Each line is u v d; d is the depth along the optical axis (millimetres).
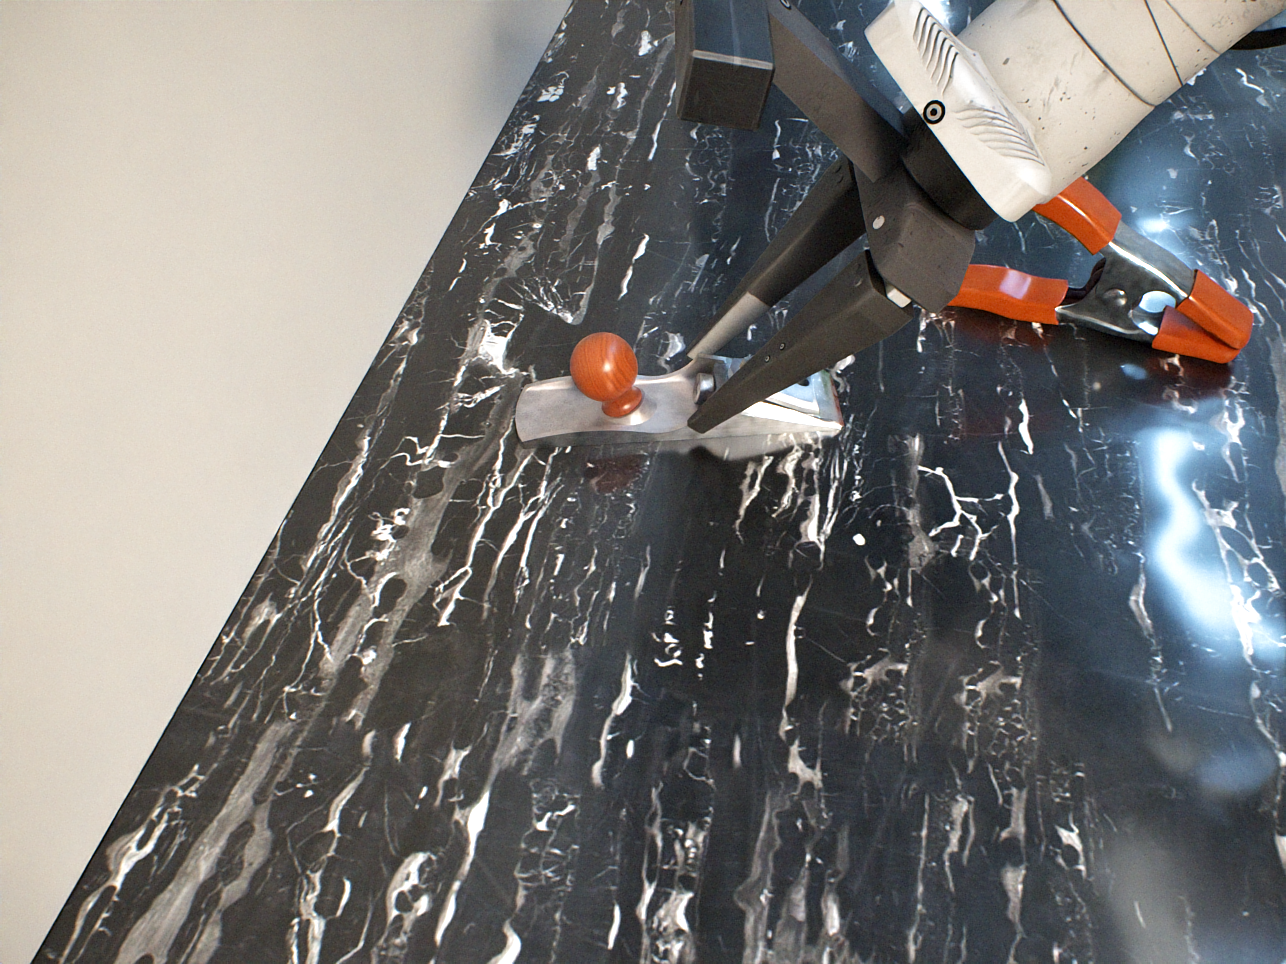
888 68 428
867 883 413
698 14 414
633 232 725
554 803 441
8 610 378
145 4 420
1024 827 426
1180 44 421
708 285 680
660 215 737
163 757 465
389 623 508
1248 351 613
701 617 502
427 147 693
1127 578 507
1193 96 812
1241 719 454
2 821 386
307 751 463
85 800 427
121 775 448
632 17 955
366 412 612
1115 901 405
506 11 815
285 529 553
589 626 502
